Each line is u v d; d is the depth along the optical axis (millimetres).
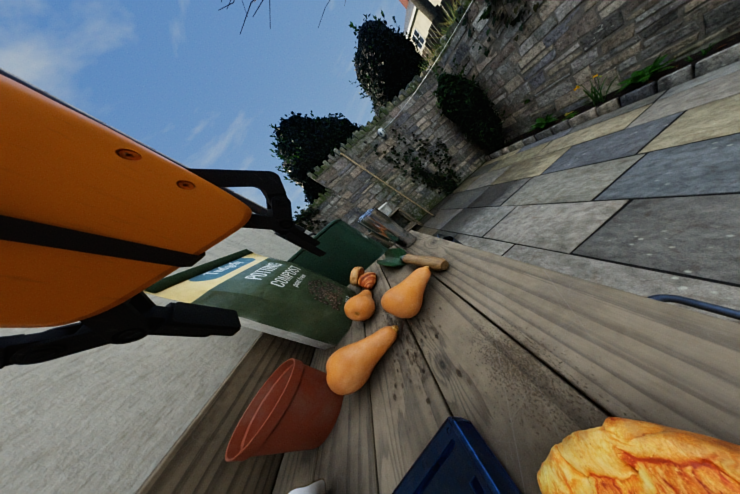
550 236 1101
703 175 795
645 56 1547
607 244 848
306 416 205
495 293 207
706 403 84
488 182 2478
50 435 175
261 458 225
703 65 1237
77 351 77
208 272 344
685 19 1308
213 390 272
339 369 213
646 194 901
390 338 246
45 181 56
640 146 1157
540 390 124
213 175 94
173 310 101
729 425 77
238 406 257
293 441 194
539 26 1735
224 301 296
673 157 953
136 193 69
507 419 124
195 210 83
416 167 3060
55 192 58
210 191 86
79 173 60
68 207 60
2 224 52
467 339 188
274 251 818
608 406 101
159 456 198
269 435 180
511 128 2866
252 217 106
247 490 199
